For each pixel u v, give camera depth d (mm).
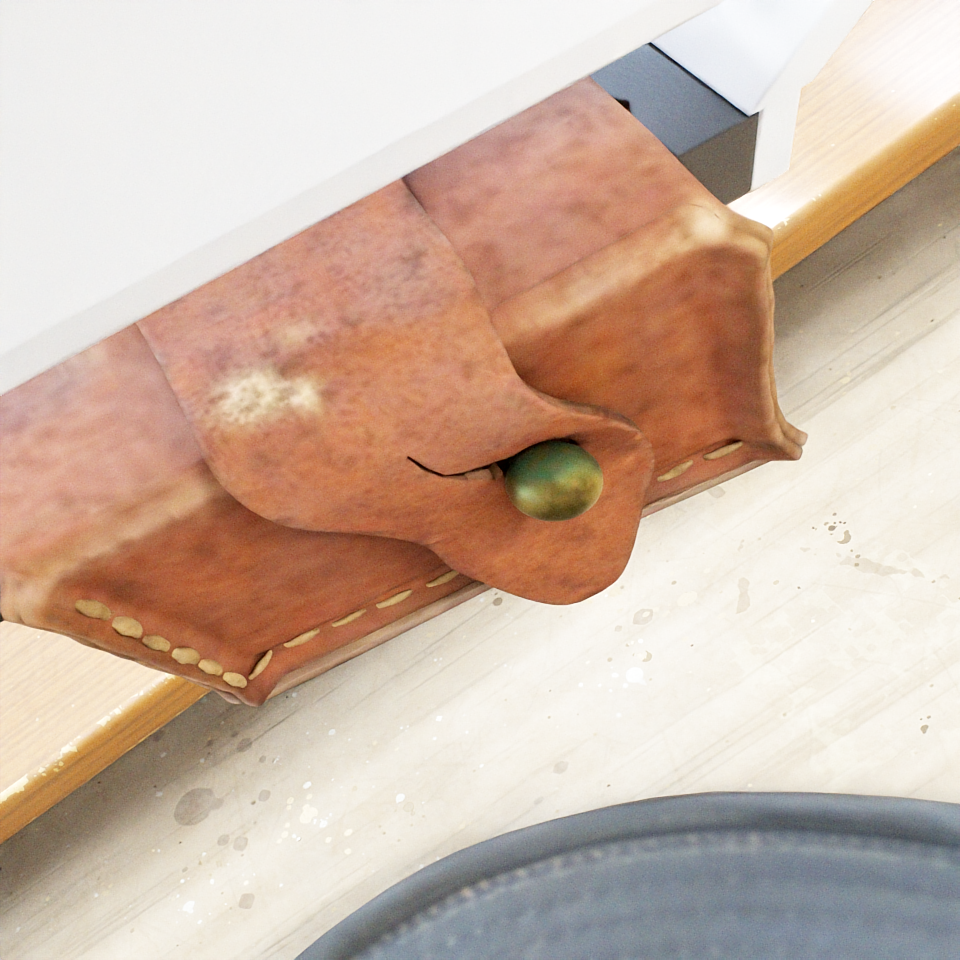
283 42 85
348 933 333
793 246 348
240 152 91
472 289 119
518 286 123
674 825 320
